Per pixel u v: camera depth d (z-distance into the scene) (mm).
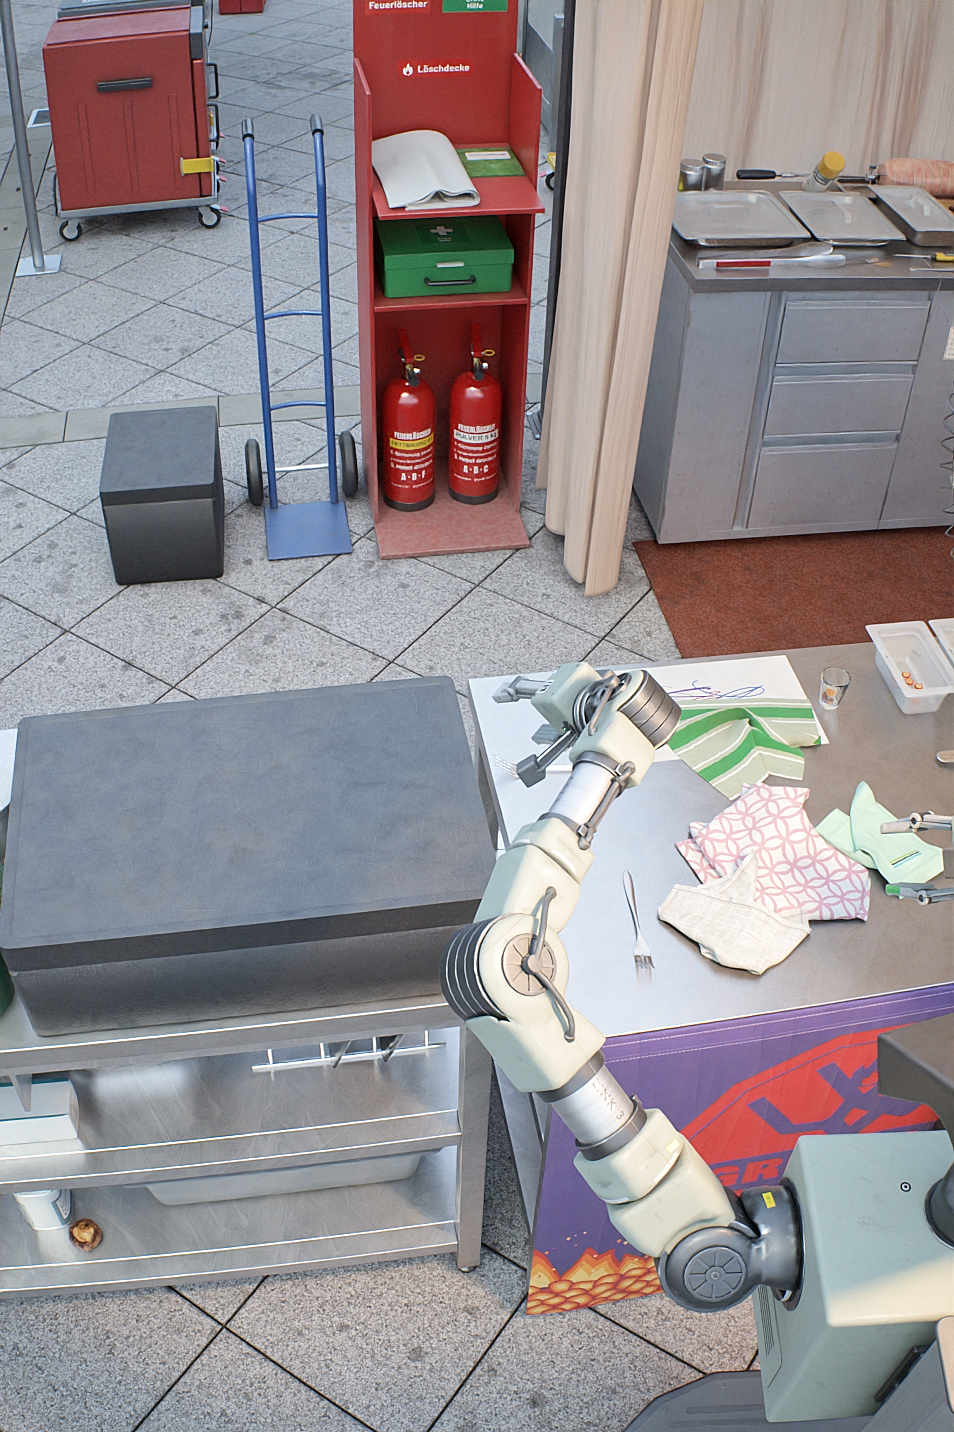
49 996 1598
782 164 3961
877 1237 1138
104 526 3953
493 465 3961
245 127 3310
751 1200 1216
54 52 4848
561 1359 2232
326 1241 2238
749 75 3793
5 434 4326
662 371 3625
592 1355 2238
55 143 5116
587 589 3643
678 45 2661
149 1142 1950
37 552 3852
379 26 3244
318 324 4903
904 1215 1153
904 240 3524
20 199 5855
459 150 3458
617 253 3066
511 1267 2358
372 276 3403
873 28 3635
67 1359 2187
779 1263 1171
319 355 4730
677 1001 1732
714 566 3867
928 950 1798
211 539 3675
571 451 3529
